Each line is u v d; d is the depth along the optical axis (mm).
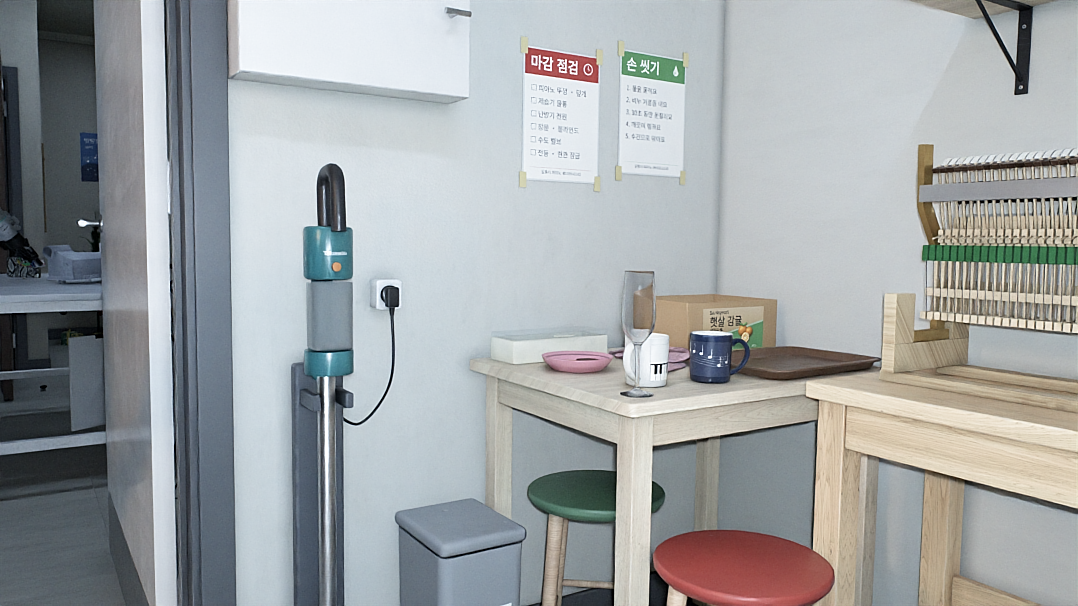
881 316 1818
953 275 1464
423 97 1689
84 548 2562
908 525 1779
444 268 1792
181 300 1548
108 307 2313
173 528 1647
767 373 1598
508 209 1869
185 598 1592
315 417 1612
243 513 1595
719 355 1531
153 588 1661
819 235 1952
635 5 2023
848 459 1434
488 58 1813
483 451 1880
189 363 1520
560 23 1908
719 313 1896
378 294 1673
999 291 1393
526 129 1877
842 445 1423
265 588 1629
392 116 1701
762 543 1460
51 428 4140
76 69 7598
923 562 1668
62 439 3071
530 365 1738
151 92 1568
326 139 1630
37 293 3045
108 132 2154
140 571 1848
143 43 1554
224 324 1538
